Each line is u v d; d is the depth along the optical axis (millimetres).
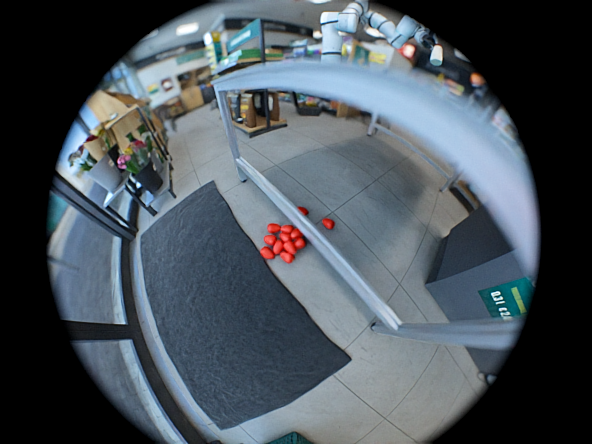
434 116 68
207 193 932
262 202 894
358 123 1769
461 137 57
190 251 728
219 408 320
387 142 1497
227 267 696
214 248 742
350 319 587
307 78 147
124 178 549
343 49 854
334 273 697
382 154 1282
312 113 1730
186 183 1025
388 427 227
